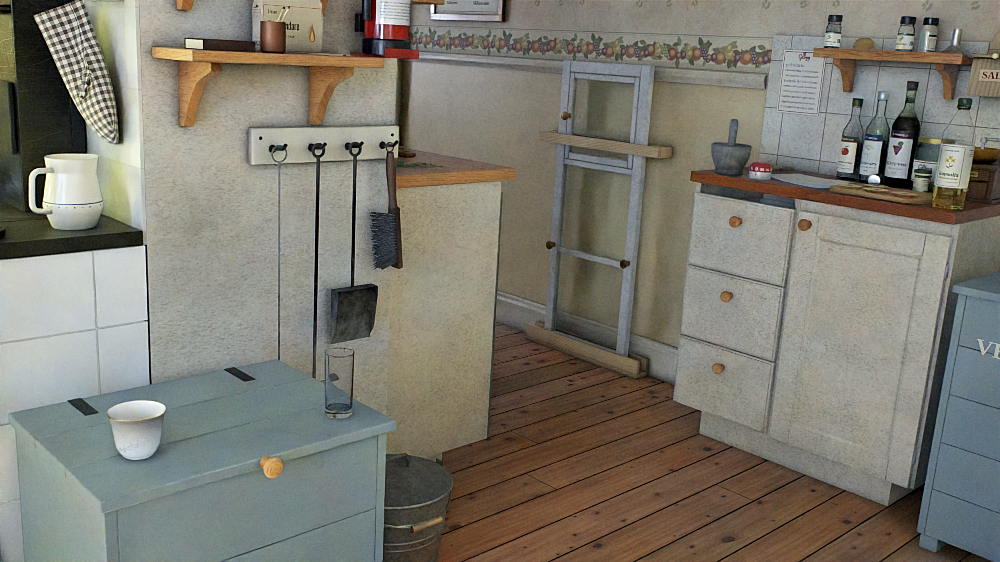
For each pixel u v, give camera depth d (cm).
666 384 357.9
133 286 187.0
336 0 204.4
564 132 375.5
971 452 233.3
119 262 184.1
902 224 249.9
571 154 374.2
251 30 192.5
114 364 187.8
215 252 197.6
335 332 217.5
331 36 205.4
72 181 179.4
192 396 180.5
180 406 175.6
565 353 387.4
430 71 441.5
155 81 181.4
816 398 273.0
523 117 400.9
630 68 347.8
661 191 353.1
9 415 167.6
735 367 291.0
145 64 179.4
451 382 259.5
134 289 187.3
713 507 261.6
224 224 197.6
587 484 271.2
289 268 210.7
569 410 326.4
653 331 364.1
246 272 203.5
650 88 343.8
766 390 284.0
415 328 246.5
